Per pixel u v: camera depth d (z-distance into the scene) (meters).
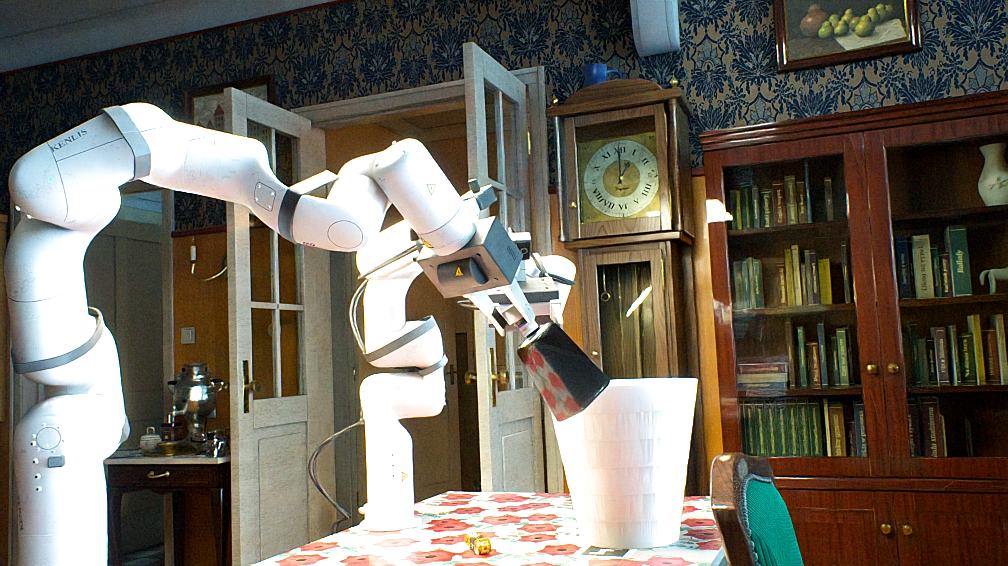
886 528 2.797
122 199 8.583
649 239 3.257
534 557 1.436
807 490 2.920
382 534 1.688
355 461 5.514
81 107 4.788
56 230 1.078
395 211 6.249
